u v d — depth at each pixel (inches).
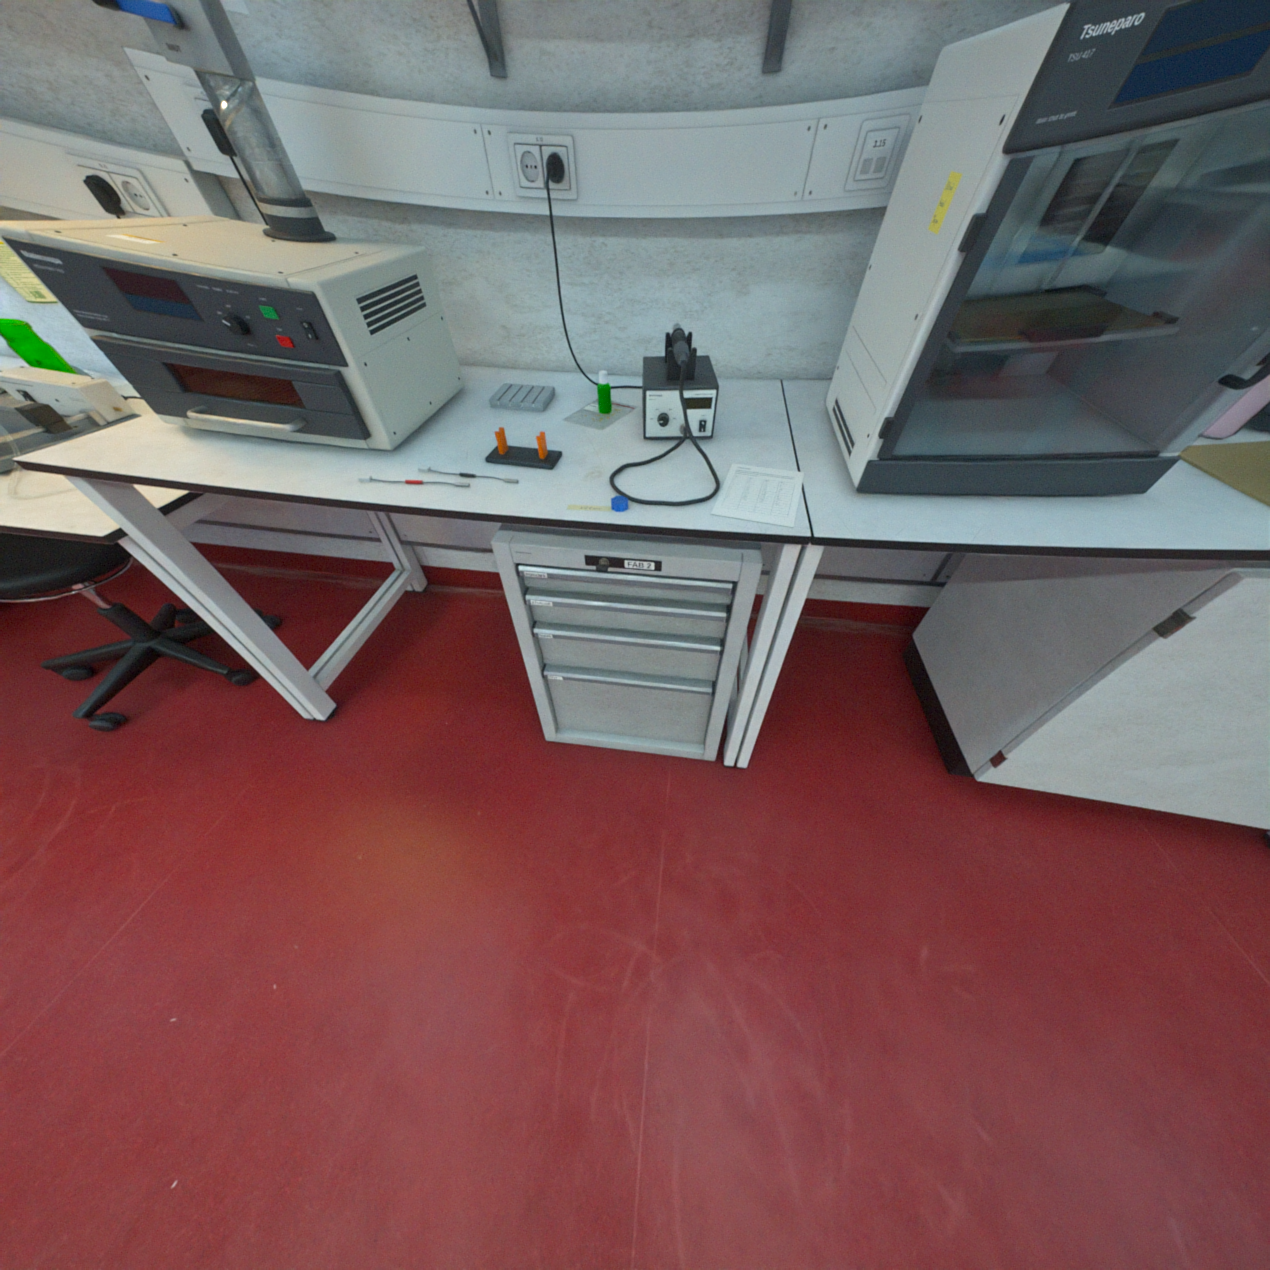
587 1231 35.32
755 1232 35.35
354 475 37.21
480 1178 36.77
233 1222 36.73
